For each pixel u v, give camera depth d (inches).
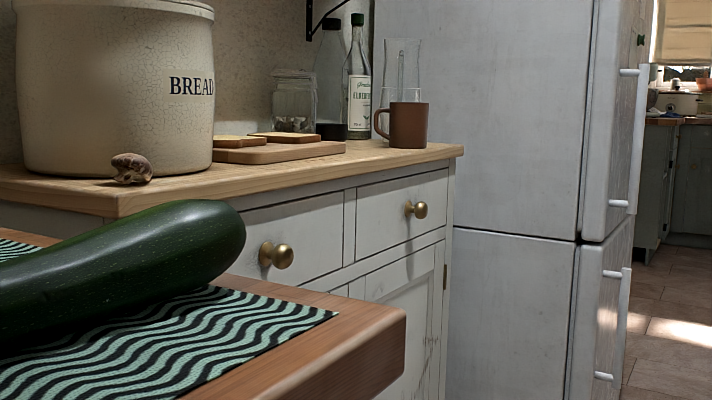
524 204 61.78
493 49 61.54
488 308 64.82
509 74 61.06
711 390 90.83
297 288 15.27
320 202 40.45
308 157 42.54
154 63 30.07
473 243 64.82
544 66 59.37
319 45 61.29
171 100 30.84
